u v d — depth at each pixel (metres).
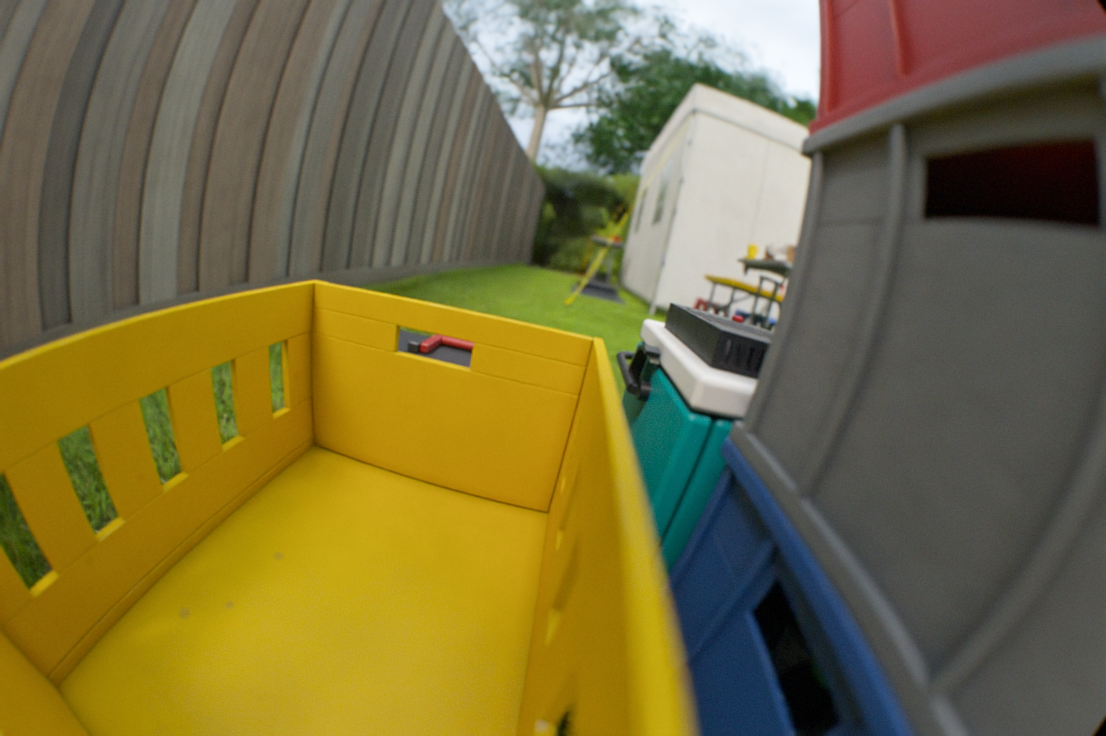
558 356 0.382
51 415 0.087
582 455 0.257
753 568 0.163
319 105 0.975
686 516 0.326
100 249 0.392
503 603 0.299
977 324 0.066
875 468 0.107
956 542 0.058
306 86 0.880
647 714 0.051
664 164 3.858
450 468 0.433
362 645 0.218
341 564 0.289
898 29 0.074
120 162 0.372
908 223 0.101
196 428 0.236
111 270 0.439
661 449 0.343
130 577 0.140
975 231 0.065
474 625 0.269
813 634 0.106
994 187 0.081
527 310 2.177
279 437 0.367
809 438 0.157
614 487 0.138
